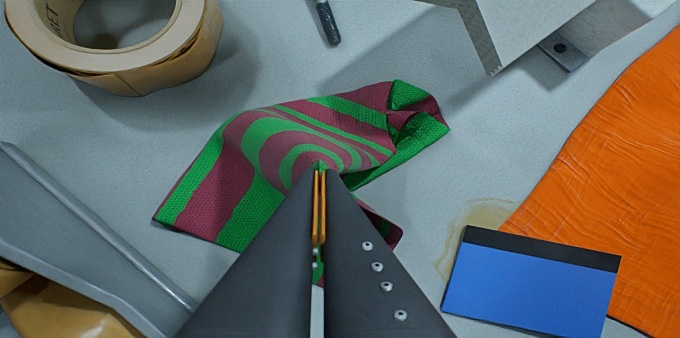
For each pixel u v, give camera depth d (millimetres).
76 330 264
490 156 355
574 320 333
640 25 307
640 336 347
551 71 366
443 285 342
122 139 338
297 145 216
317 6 350
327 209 159
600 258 337
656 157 350
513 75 364
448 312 336
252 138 272
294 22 357
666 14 379
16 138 333
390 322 119
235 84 348
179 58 303
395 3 364
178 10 302
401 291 128
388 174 348
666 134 359
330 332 119
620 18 313
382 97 342
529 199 351
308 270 137
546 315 334
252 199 333
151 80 320
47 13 311
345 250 141
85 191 332
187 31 302
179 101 344
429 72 360
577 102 365
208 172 332
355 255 139
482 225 348
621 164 354
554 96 364
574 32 354
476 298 336
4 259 227
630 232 354
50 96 338
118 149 337
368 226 151
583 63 369
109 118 339
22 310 275
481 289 337
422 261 343
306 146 210
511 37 255
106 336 265
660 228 352
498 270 338
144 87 328
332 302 126
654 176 348
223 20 352
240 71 349
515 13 248
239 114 310
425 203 348
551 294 336
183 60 309
